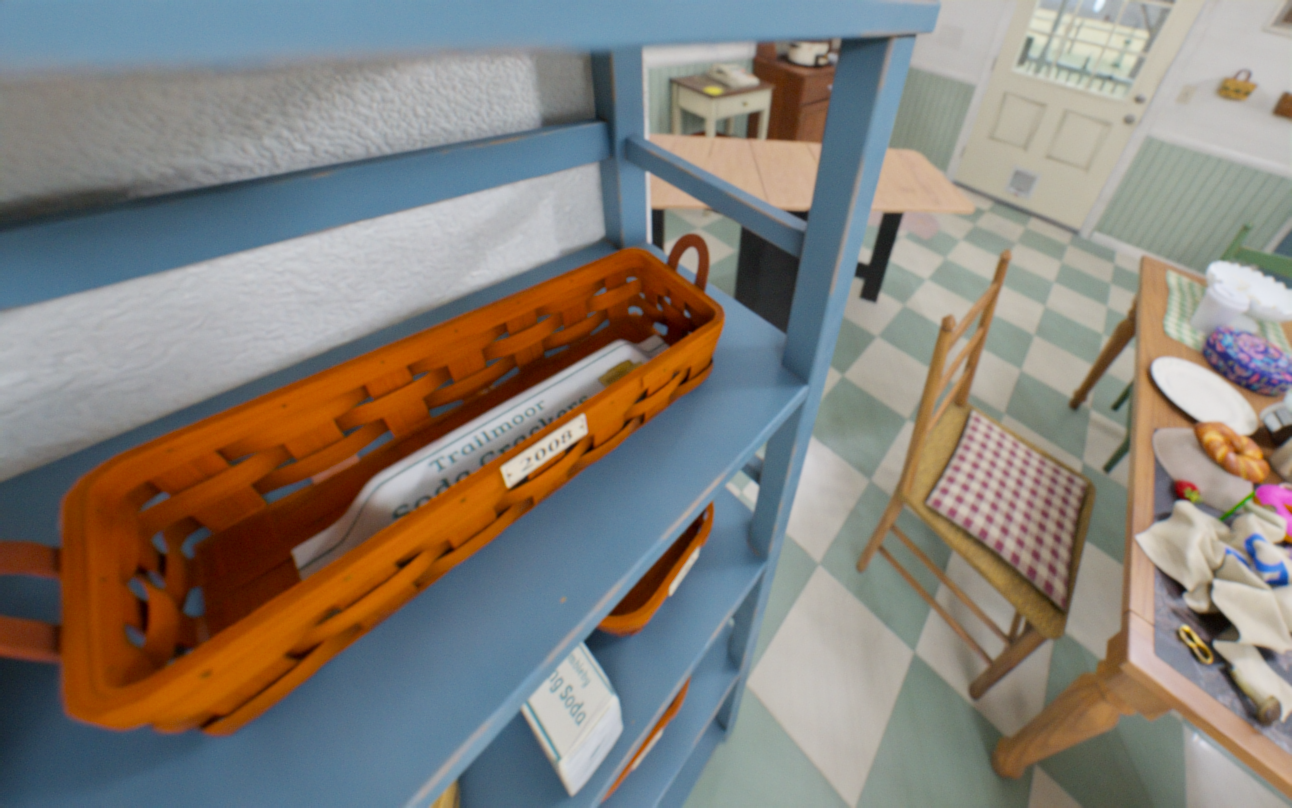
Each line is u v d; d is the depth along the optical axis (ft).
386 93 1.046
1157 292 4.751
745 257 5.515
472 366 1.035
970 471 3.583
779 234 1.166
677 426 1.087
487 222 1.355
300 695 0.644
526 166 1.247
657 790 2.032
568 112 1.419
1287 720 1.907
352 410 0.878
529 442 0.781
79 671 0.493
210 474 0.748
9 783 0.550
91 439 0.898
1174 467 2.842
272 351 1.070
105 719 0.473
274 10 0.210
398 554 0.655
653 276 1.275
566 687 1.167
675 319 1.258
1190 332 4.216
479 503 0.738
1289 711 1.934
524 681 0.692
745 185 5.275
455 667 0.692
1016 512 3.358
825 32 0.578
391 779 0.597
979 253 9.597
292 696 0.642
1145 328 4.162
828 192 0.990
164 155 0.829
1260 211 9.071
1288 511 2.714
